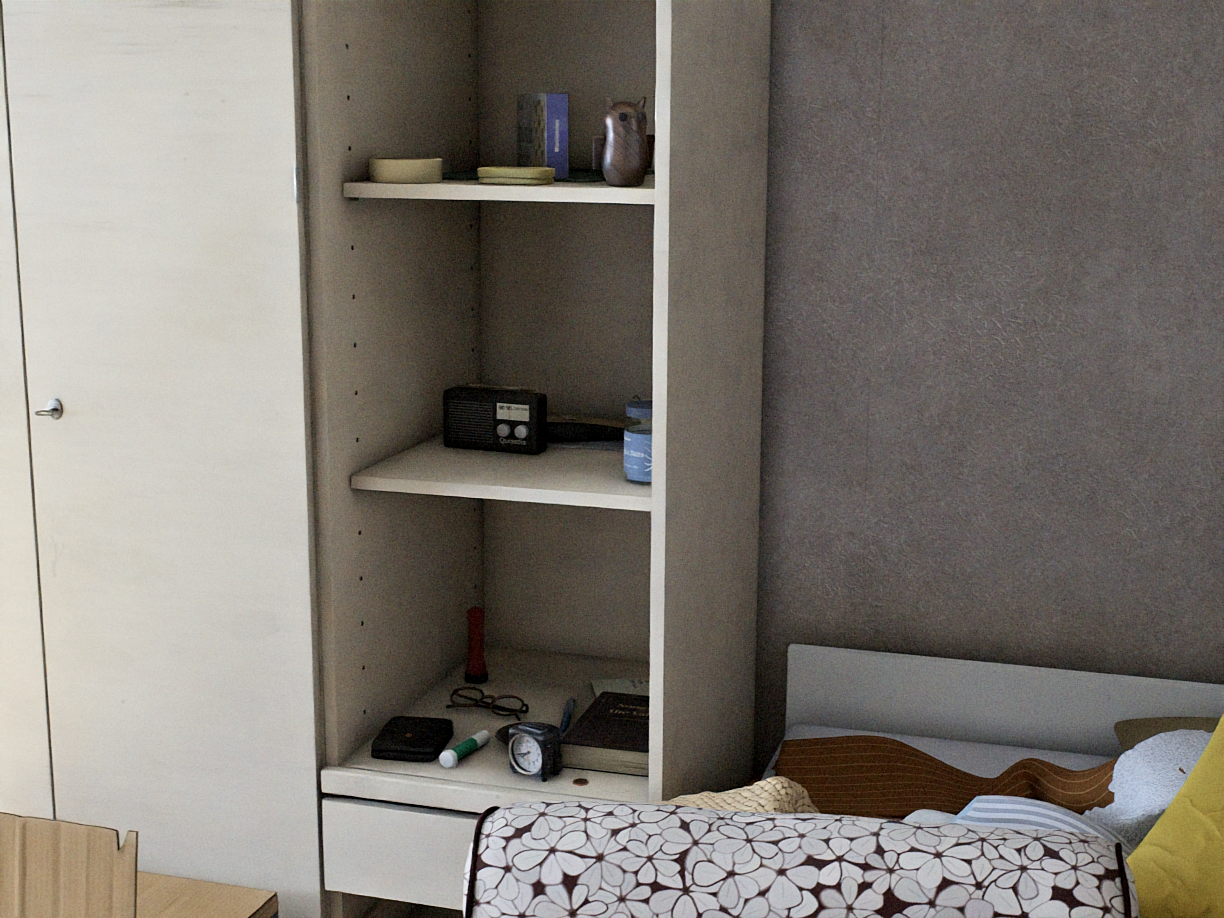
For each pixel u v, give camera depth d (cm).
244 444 221.0
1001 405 251.1
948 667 256.1
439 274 251.6
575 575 273.2
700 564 227.8
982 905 161.5
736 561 249.8
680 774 224.6
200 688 230.4
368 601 234.9
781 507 264.0
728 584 245.5
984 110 243.6
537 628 277.1
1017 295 247.4
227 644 227.7
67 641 235.2
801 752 235.3
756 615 266.8
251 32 209.3
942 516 257.0
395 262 236.2
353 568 229.6
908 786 229.8
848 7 246.3
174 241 218.1
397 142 234.3
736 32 227.9
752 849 168.2
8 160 222.9
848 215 252.2
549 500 218.7
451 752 228.2
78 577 232.6
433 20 243.4
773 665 269.5
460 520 266.2
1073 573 252.9
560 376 267.3
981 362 250.8
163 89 214.3
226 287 217.3
